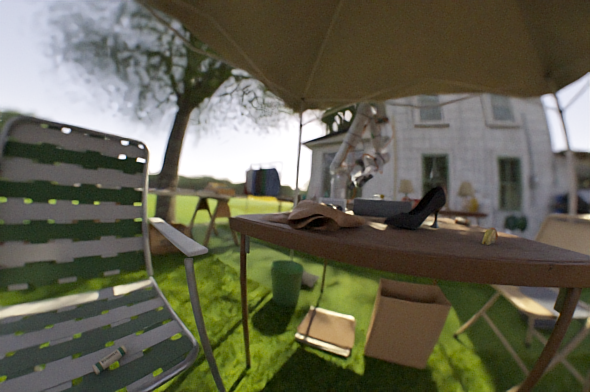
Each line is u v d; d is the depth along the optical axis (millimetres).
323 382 392
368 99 1300
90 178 298
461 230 342
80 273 228
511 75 489
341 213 380
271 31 730
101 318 184
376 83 1105
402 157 3601
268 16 626
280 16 641
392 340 470
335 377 412
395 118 3694
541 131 1457
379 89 1158
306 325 709
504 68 489
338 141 4437
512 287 291
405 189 1994
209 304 806
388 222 390
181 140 4565
